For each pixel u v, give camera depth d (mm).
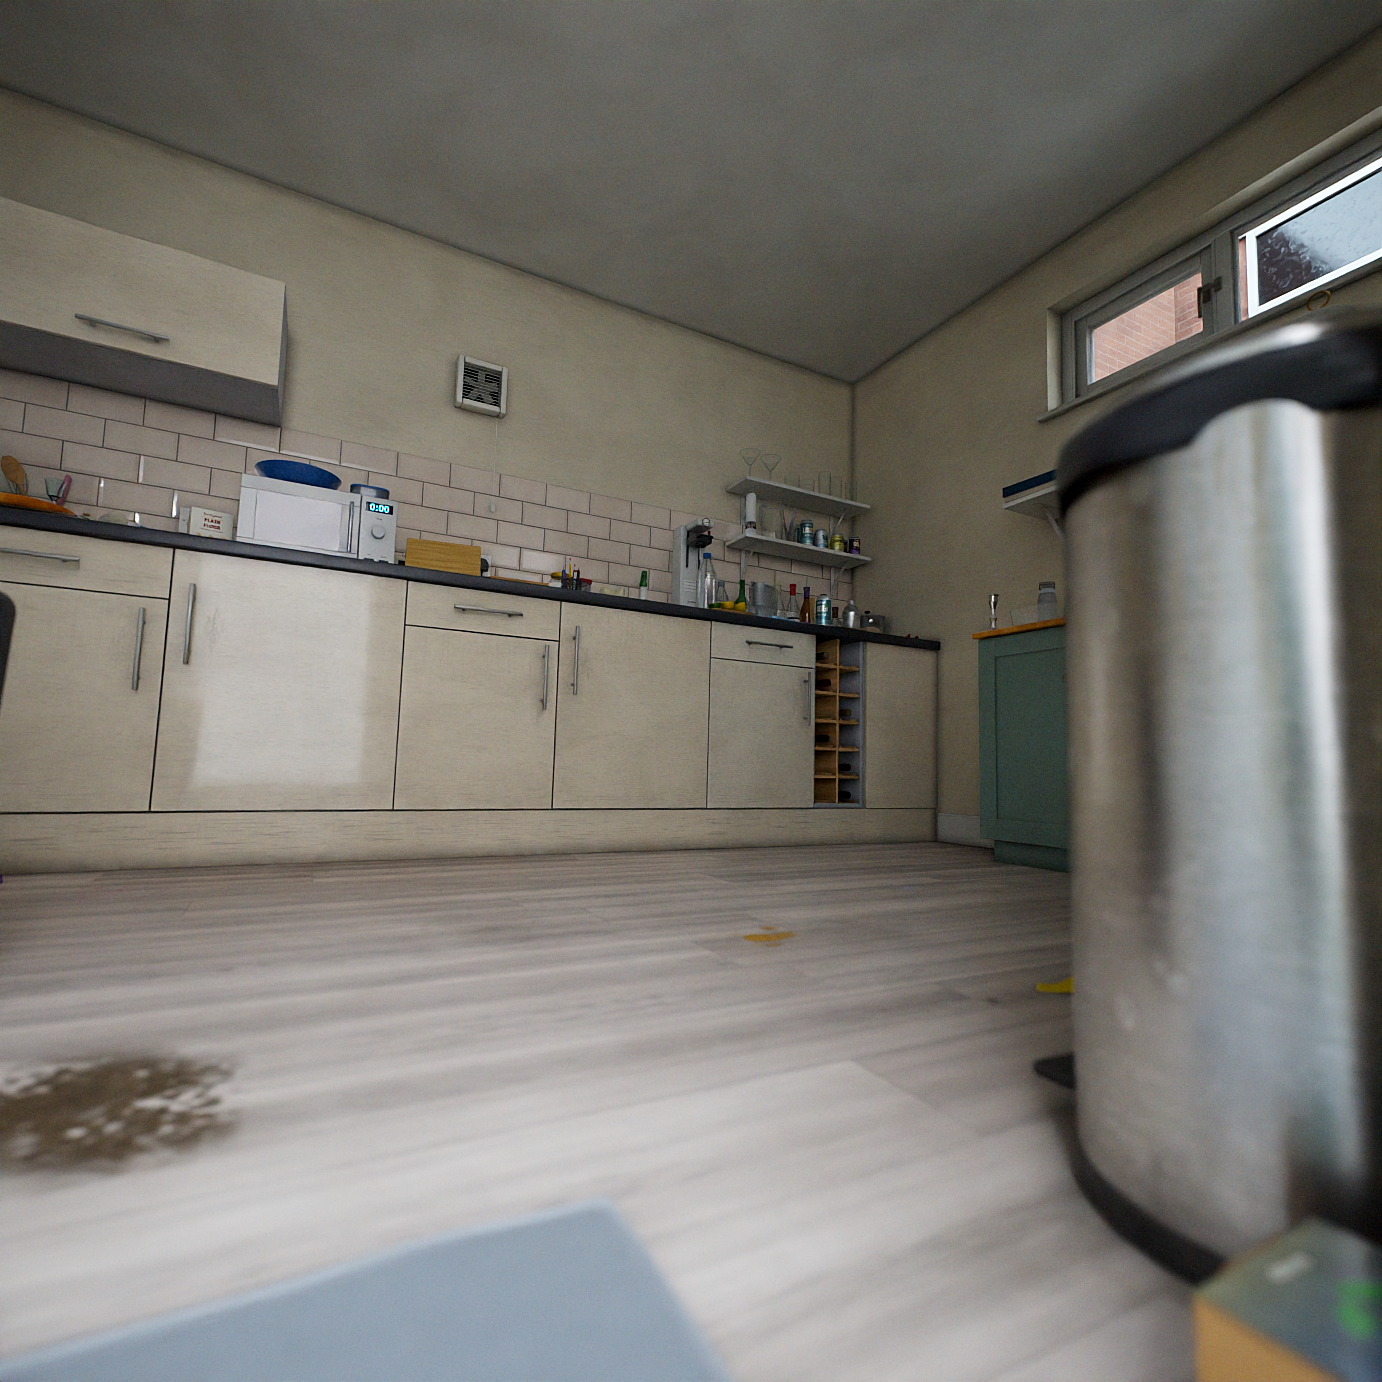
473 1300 412
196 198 2620
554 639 2504
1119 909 514
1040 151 2505
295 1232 480
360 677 2209
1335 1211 408
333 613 2187
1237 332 2332
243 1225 486
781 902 1686
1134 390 520
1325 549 435
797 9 2062
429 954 1160
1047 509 2731
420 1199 518
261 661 2091
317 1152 576
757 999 978
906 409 3648
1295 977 426
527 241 2993
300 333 2746
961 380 3345
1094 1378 383
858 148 2508
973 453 3253
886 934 1388
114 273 2210
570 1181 544
